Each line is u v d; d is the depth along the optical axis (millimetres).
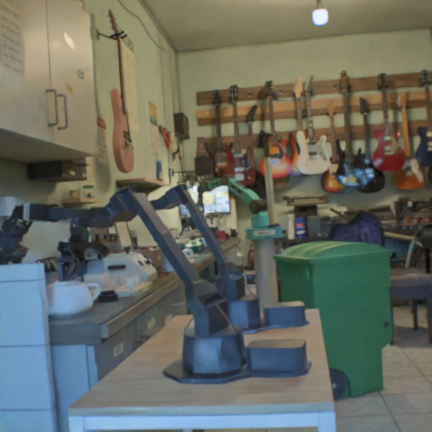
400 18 5639
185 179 6218
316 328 1536
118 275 2061
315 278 3014
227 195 5934
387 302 3170
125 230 2977
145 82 4717
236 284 1593
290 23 5604
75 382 1356
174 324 1750
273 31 5826
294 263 3220
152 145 4818
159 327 2058
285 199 5932
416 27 5965
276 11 5233
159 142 5121
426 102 5704
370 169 5948
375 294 3149
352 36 6092
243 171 5842
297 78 5982
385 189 6077
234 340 1156
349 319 3067
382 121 6070
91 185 2958
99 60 3479
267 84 5922
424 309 5388
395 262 5661
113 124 3698
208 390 1058
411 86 6016
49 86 1858
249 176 5835
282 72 6185
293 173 5975
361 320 3121
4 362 1334
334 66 6119
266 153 4461
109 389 1106
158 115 5158
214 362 1137
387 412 2799
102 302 1685
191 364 1157
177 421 979
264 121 6216
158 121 5140
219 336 1143
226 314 1226
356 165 5784
